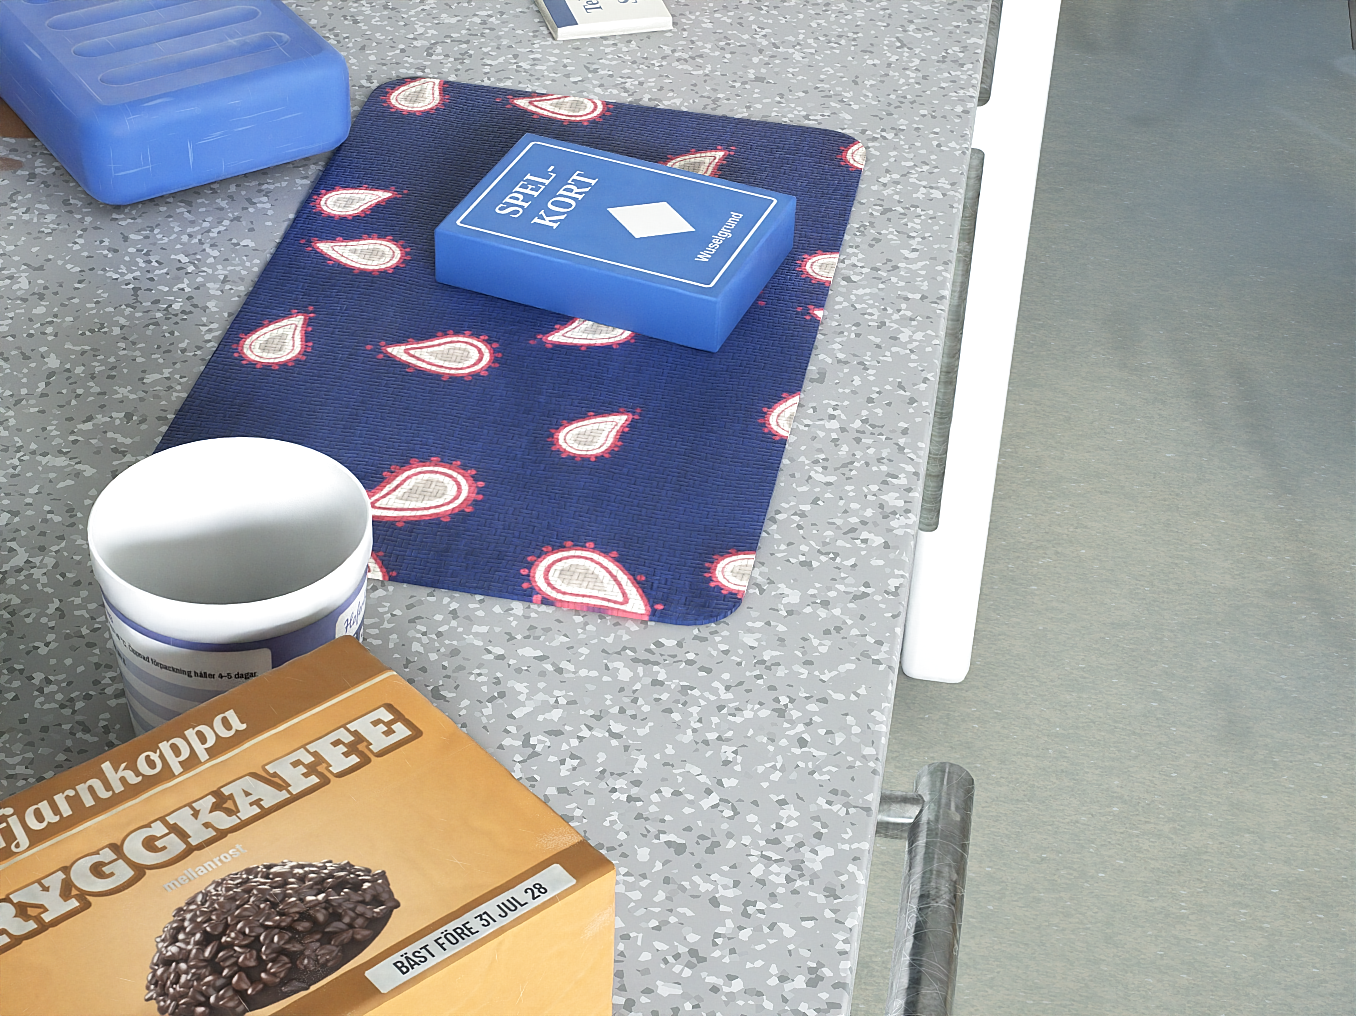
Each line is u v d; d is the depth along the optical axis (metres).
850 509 0.723
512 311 0.793
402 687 0.555
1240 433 2.350
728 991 0.581
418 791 0.530
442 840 0.519
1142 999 1.808
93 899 0.503
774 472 0.733
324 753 0.538
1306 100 2.854
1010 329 1.805
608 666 0.667
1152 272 2.561
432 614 0.681
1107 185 2.692
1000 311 1.793
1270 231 2.631
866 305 0.806
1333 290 2.547
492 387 0.761
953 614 1.955
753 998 0.580
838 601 0.691
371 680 0.556
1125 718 2.038
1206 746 2.016
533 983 0.516
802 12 0.961
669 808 0.627
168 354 0.771
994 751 2.003
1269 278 2.560
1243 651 2.108
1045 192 2.676
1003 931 1.854
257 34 0.854
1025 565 2.186
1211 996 1.812
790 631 0.681
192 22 0.858
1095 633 2.119
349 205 0.838
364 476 0.724
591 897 0.515
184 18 0.861
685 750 0.643
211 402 0.749
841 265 0.824
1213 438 2.342
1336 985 1.825
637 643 0.675
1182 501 2.265
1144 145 2.761
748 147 0.878
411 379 0.762
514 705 0.654
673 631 0.679
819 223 0.840
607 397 0.759
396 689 0.554
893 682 0.668
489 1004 0.509
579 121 0.887
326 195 0.843
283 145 0.845
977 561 1.925
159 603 0.577
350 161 0.860
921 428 0.755
